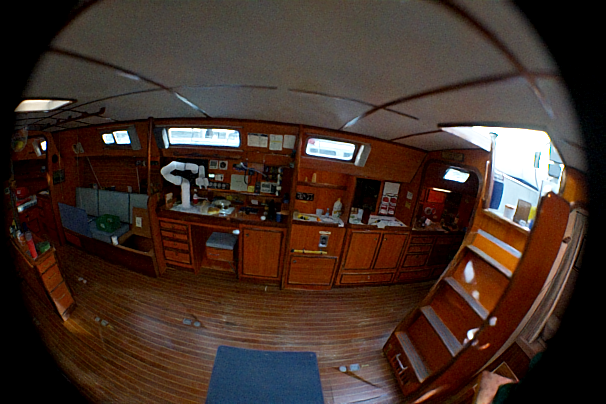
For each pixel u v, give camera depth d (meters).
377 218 2.455
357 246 2.190
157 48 0.414
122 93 0.848
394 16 0.248
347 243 2.184
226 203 2.318
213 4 0.258
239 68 0.687
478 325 0.779
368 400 0.914
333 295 2.255
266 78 0.814
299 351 1.435
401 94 0.717
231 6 0.275
